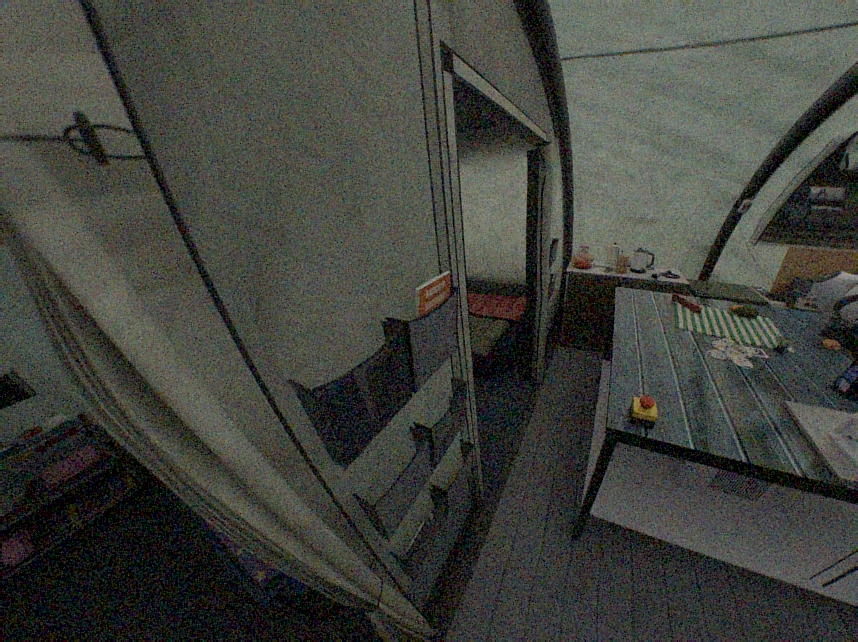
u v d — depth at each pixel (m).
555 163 1.829
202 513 0.208
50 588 0.840
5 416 0.929
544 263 1.699
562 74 1.202
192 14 0.183
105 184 0.164
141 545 1.026
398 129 0.437
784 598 0.823
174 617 0.818
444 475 0.828
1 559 0.860
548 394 2.014
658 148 1.636
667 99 1.278
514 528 1.169
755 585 0.873
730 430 0.680
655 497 1.052
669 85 1.191
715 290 1.944
